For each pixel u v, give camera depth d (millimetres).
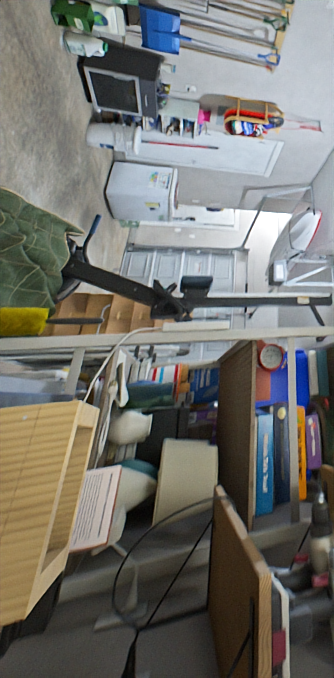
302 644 731
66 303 2670
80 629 856
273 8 3262
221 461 1805
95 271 2406
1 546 276
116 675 698
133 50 3599
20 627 699
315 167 5842
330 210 5237
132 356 1740
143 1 3169
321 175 5811
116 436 1282
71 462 397
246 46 3678
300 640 562
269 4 3300
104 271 2426
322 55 3866
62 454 315
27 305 2012
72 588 898
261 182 6107
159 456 1625
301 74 4074
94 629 844
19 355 1738
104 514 726
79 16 2699
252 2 3192
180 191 6127
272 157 5443
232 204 6721
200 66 3848
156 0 3171
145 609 900
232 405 1689
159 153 5134
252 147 5209
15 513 287
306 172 5954
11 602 263
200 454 1224
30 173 2642
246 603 549
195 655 731
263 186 6233
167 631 816
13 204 2033
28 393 687
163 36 3240
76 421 338
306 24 3517
